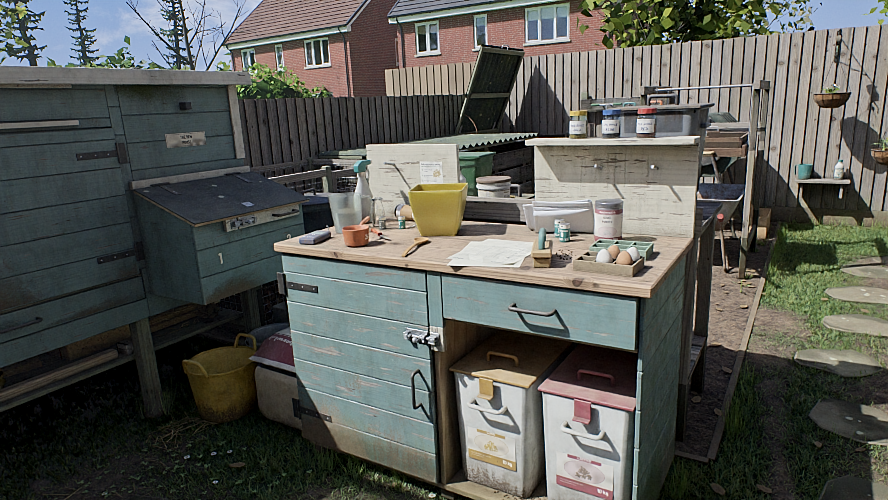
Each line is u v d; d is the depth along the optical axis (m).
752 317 3.454
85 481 2.197
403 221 2.213
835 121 5.506
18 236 2.094
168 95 2.547
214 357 2.748
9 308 2.091
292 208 2.700
